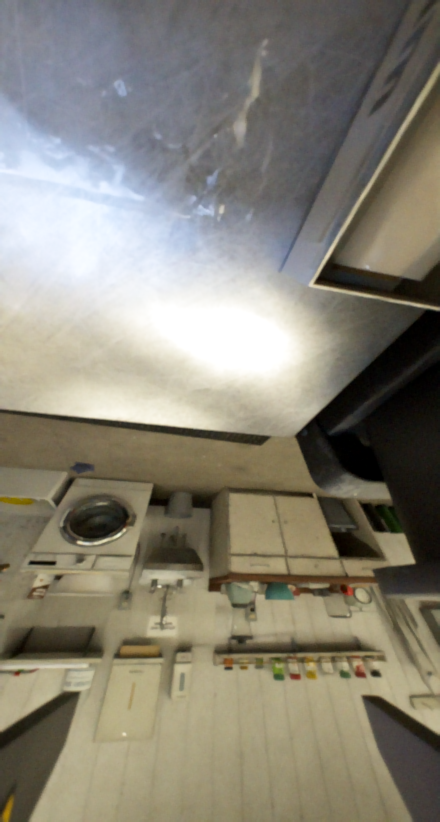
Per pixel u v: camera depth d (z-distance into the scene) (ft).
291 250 0.429
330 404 0.906
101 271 0.484
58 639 5.350
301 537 6.515
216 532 7.235
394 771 0.179
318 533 6.692
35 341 0.619
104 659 5.217
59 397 0.793
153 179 0.376
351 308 0.540
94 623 5.655
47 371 0.702
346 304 0.533
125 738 4.279
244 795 4.185
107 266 0.477
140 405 0.822
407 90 0.216
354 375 0.702
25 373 0.709
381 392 0.697
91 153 0.355
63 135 0.342
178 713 4.788
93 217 0.415
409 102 0.205
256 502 7.189
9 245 0.450
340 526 7.206
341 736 4.883
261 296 0.521
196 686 5.115
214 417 0.872
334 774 4.505
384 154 0.225
